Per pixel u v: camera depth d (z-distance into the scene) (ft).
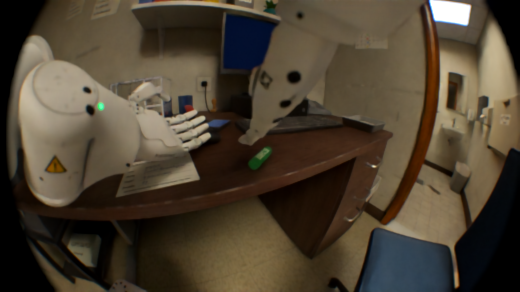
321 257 2.124
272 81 0.272
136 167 0.659
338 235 2.267
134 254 1.462
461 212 1.459
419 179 4.141
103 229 1.397
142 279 1.131
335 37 0.187
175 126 0.727
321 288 1.492
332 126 1.791
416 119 1.951
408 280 0.447
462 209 1.523
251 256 2.201
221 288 1.495
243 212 3.336
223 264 1.963
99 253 0.887
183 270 1.648
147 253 1.690
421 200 2.960
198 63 2.357
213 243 2.380
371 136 1.561
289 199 2.500
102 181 0.457
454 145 3.482
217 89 2.705
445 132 3.635
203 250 2.175
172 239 2.226
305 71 0.246
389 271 0.641
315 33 0.189
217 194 0.588
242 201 3.718
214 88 2.670
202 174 0.707
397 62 2.071
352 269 1.720
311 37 0.197
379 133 1.747
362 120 2.421
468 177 1.870
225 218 3.088
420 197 3.113
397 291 0.405
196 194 0.558
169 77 2.173
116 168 0.293
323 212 1.782
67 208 0.182
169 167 0.719
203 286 1.458
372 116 2.931
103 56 1.286
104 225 1.495
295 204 2.351
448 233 1.249
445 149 4.075
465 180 2.016
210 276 1.677
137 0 1.206
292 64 0.234
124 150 0.292
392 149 2.536
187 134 0.766
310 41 0.202
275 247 2.424
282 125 1.510
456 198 2.165
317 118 1.991
